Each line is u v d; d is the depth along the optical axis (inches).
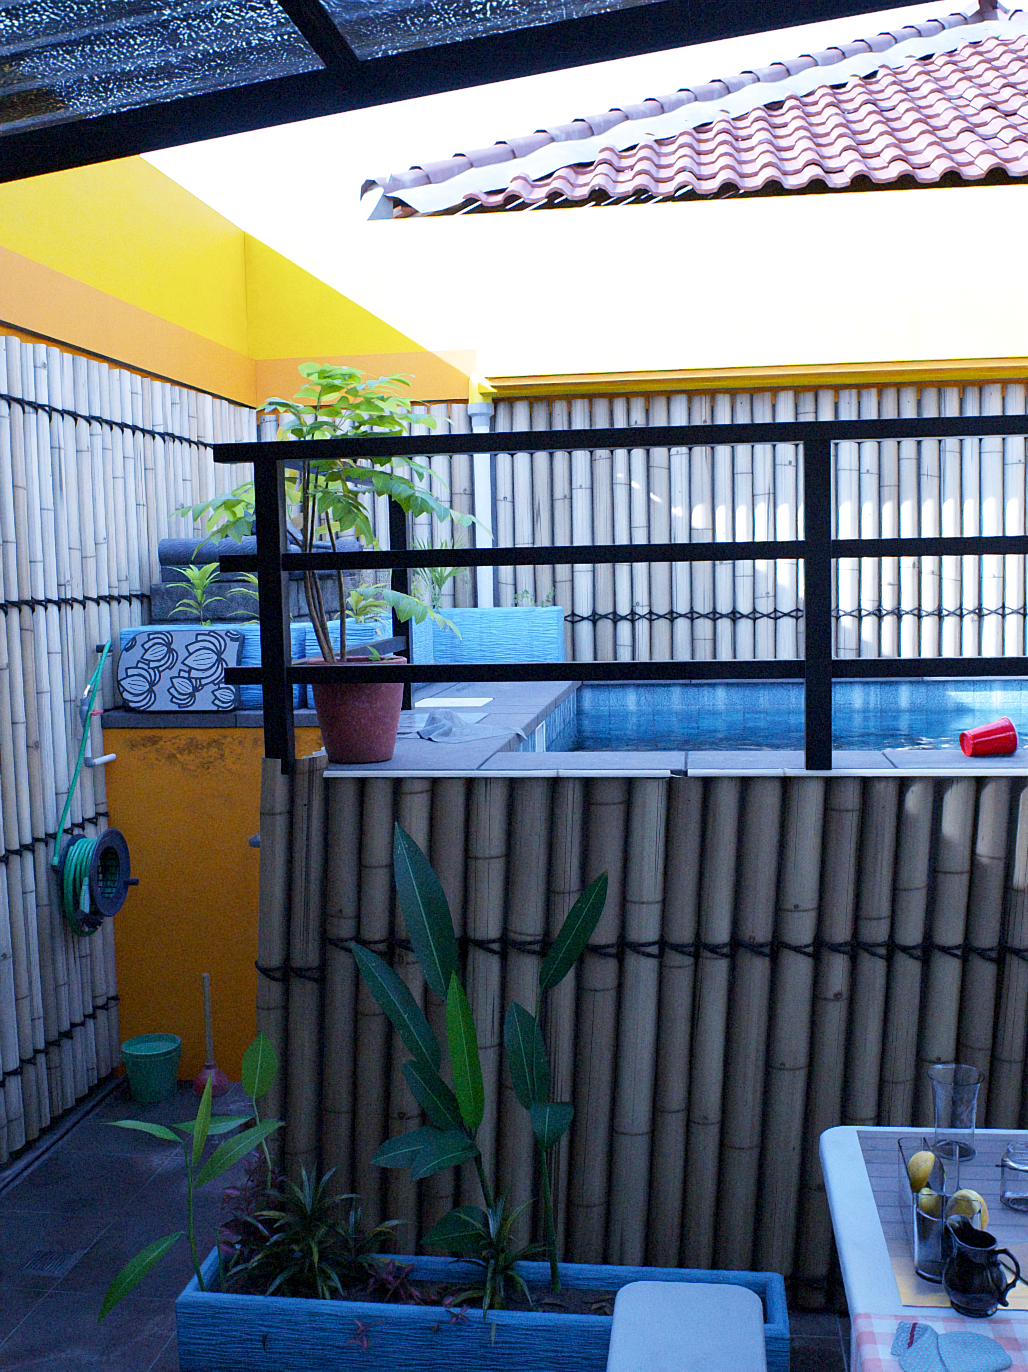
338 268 248.12
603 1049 125.42
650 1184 127.32
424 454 122.94
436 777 125.66
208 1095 117.16
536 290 243.45
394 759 133.82
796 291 237.10
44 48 111.54
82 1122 174.51
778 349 226.33
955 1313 74.47
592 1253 127.42
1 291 158.36
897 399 235.73
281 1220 118.18
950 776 120.32
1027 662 117.25
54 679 172.60
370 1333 113.86
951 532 235.62
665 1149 125.37
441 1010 127.15
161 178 211.42
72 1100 174.96
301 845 127.70
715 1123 124.74
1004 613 236.37
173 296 216.27
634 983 124.37
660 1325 94.69
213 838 184.81
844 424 117.05
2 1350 122.04
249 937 185.43
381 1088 129.34
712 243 238.35
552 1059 126.23
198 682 183.08
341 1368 114.56
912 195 232.81
